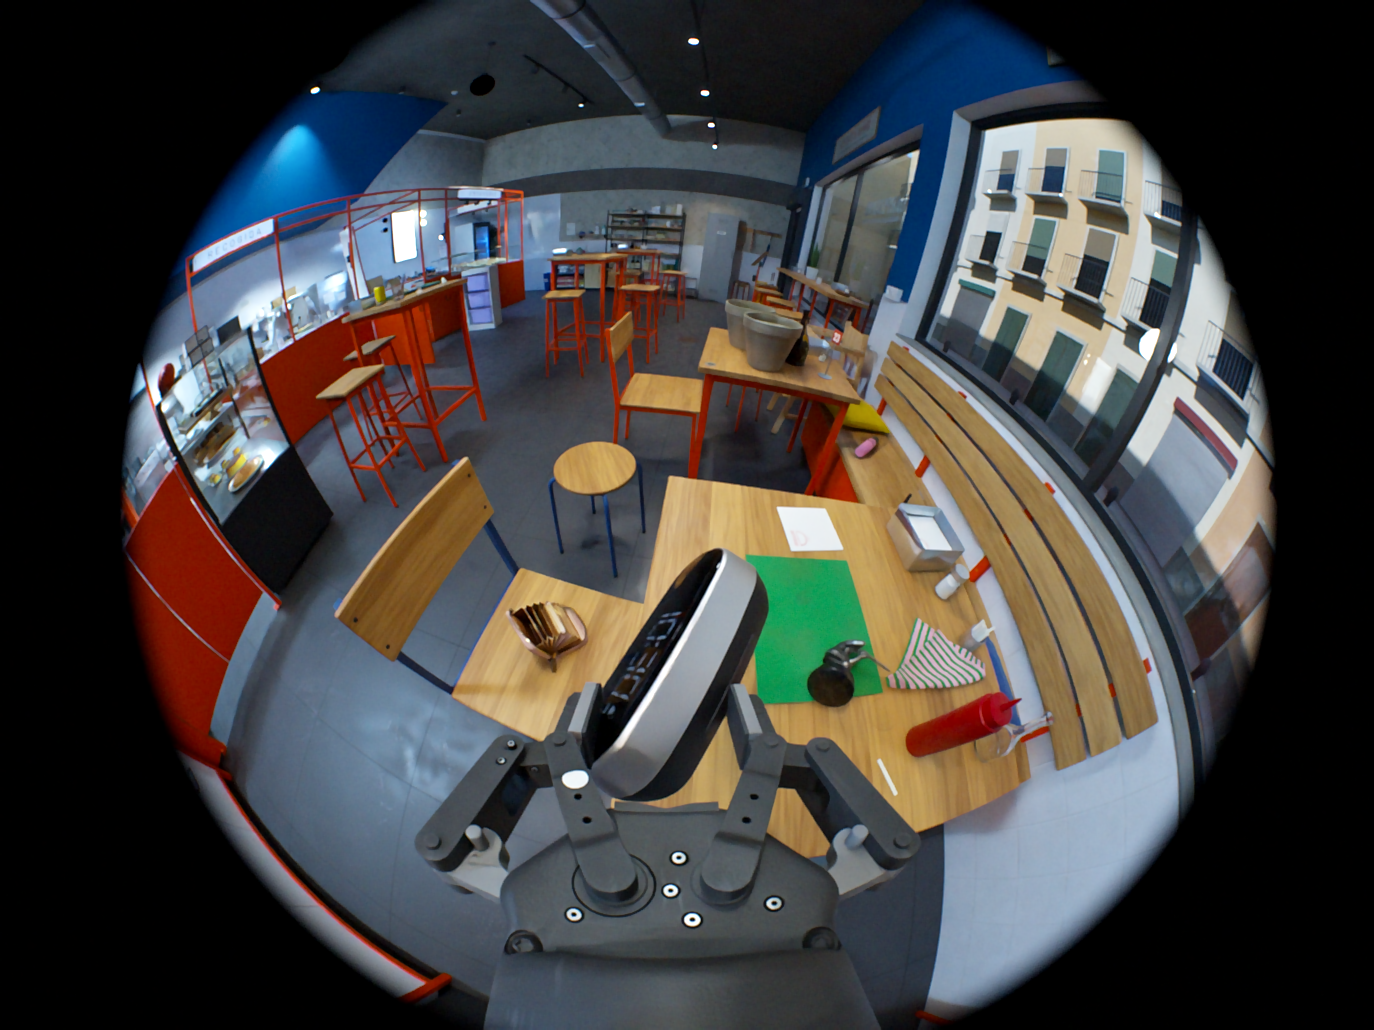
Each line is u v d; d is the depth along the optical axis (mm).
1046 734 474
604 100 2847
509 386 2559
